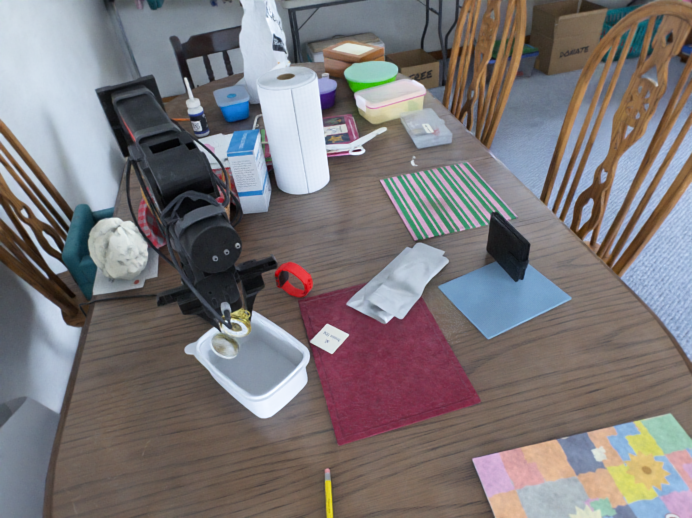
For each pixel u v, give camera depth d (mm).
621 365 774
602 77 1258
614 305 871
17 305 1511
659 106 3116
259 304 953
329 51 1843
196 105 1512
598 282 919
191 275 828
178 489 681
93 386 834
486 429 710
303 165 1202
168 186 562
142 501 672
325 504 648
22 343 1493
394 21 3882
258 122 1625
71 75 2411
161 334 914
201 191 615
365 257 1036
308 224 1148
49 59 2183
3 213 1547
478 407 739
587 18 3456
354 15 3783
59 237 1502
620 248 1234
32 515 820
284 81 1104
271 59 1670
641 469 643
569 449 672
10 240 1372
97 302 1000
